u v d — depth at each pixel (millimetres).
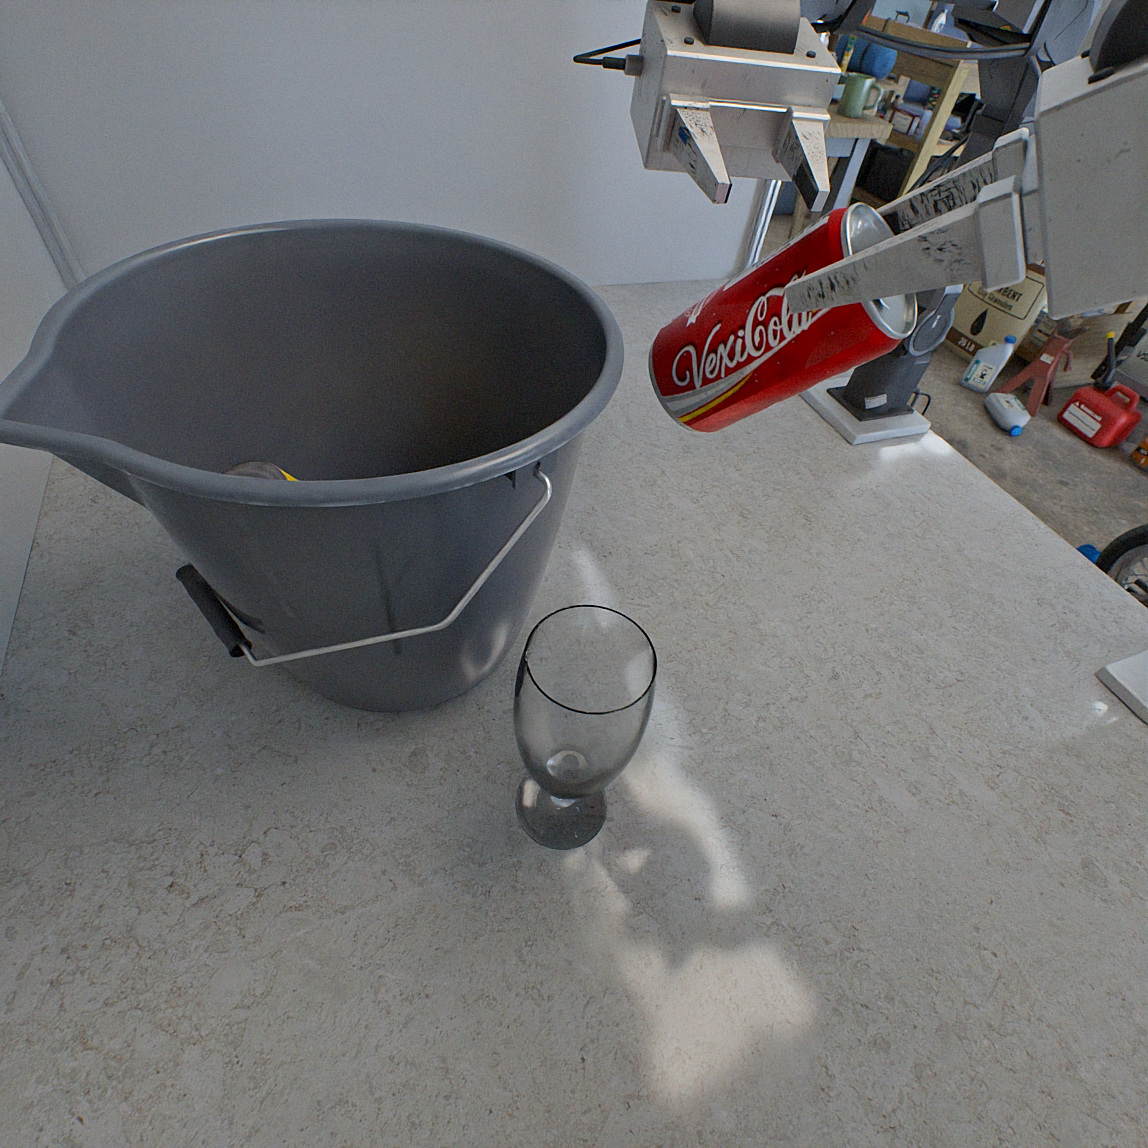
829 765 503
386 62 757
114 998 357
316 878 409
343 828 432
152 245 804
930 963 413
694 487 726
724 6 361
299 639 375
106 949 372
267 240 429
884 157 3868
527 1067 356
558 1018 372
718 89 376
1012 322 2622
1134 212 188
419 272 470
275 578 320
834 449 809
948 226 212
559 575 611
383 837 431
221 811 431
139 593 546
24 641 503
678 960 399
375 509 282
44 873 395
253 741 467
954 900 442
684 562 641
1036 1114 365
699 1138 343
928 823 479
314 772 456
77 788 432
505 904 411
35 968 363
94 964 367
